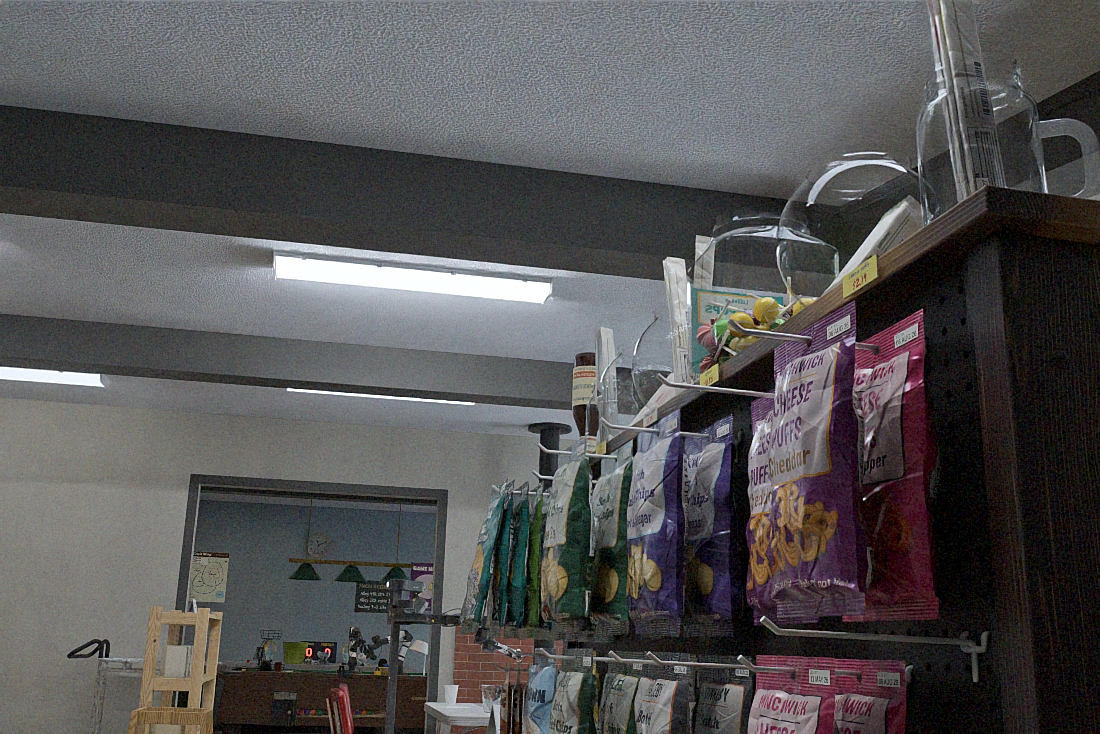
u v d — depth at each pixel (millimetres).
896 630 834
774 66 2687
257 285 4978
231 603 12604
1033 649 642
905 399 760
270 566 12811
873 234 1016
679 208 3759
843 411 743
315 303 5220
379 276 4629
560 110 3101
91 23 2664
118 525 7512
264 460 7853
